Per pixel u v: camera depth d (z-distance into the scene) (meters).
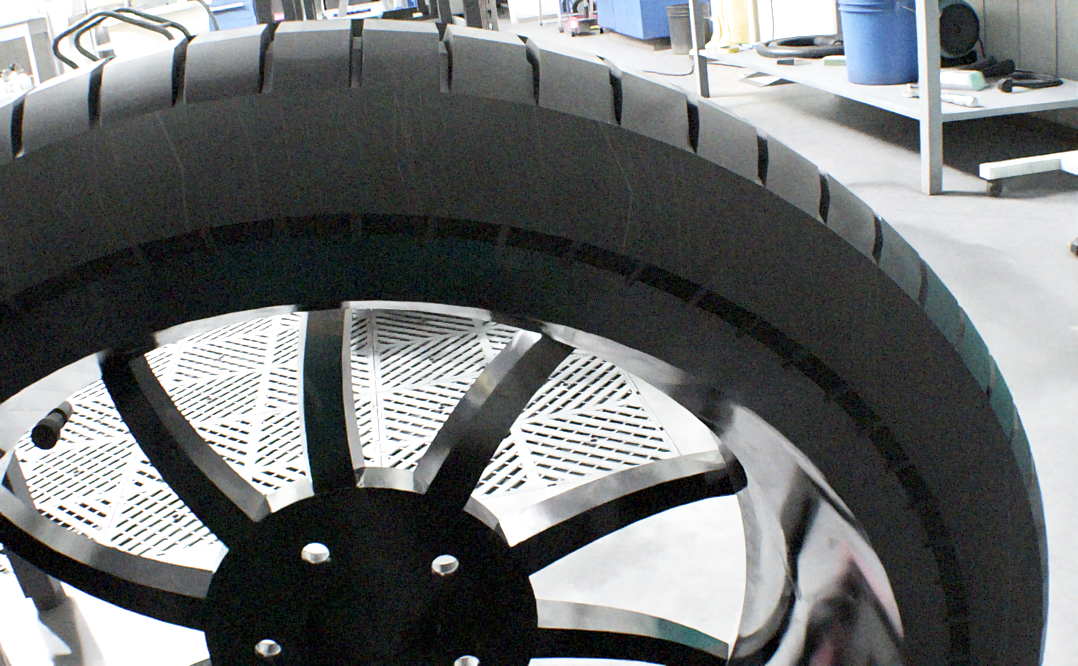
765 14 4.786
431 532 0.488
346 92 0.272
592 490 0.520
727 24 4.882
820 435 0.340
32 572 1.102
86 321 0.283
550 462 1.352
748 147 0.307
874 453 0.346
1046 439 1.222
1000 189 2.245
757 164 0.313
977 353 0.344
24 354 0.282
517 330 1.817
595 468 1.325
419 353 1.774
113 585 0.475
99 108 0.271
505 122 0.282
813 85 2.865
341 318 0.462
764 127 3.251
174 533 1.285
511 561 0.501
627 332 0.315
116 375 0.453
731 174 0.299
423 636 0.529
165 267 0.283
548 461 1.355
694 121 0.306
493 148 0.283
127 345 0.327
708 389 0.361
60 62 8.044
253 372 1.781
